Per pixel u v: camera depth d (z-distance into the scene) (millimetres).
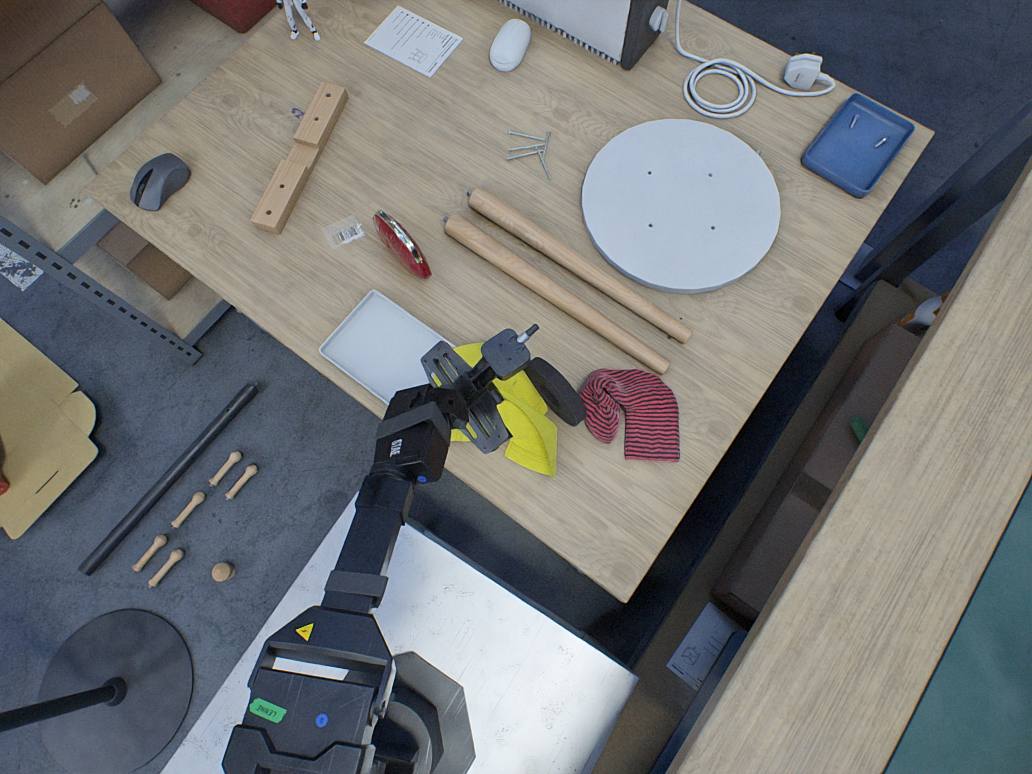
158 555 1450
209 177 1034
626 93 1078
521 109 1070
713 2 1946
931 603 604
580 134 1053
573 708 825
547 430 849
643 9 974
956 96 1826
